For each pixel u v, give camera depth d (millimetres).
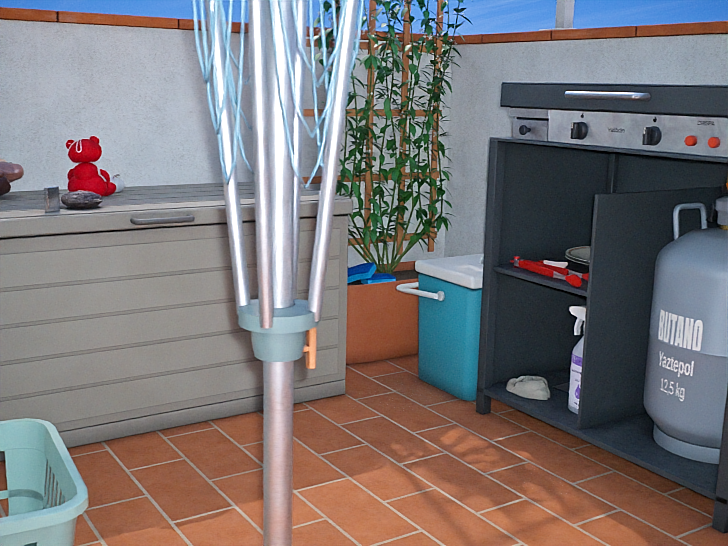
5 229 1933
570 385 2223
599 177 2499
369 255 3076
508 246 2359
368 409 2415
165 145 2633
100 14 2443
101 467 2015
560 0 2724
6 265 1958
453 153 3190
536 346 2487
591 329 2061
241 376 2332
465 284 2425
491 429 2294
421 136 2986
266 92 971
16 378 2015
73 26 2430
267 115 979
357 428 2280
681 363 1907
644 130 1837
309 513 1822
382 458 2100
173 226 2165
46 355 2044
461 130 3140
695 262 1865
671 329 1921
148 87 2573
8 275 1964
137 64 2544
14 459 1597
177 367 2227
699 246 1891
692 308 1873
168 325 2193
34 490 1599
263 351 1080
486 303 2337
